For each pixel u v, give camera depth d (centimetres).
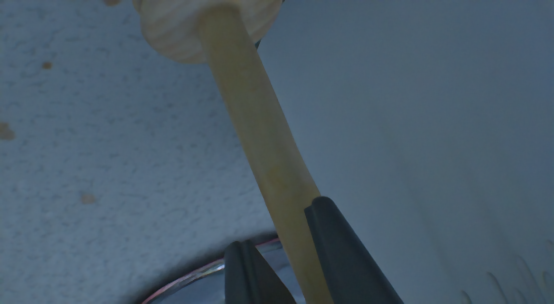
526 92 19.8
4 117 23.2
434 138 19.9
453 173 19.5
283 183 16.8
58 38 22.2
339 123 21.2
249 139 17.4
